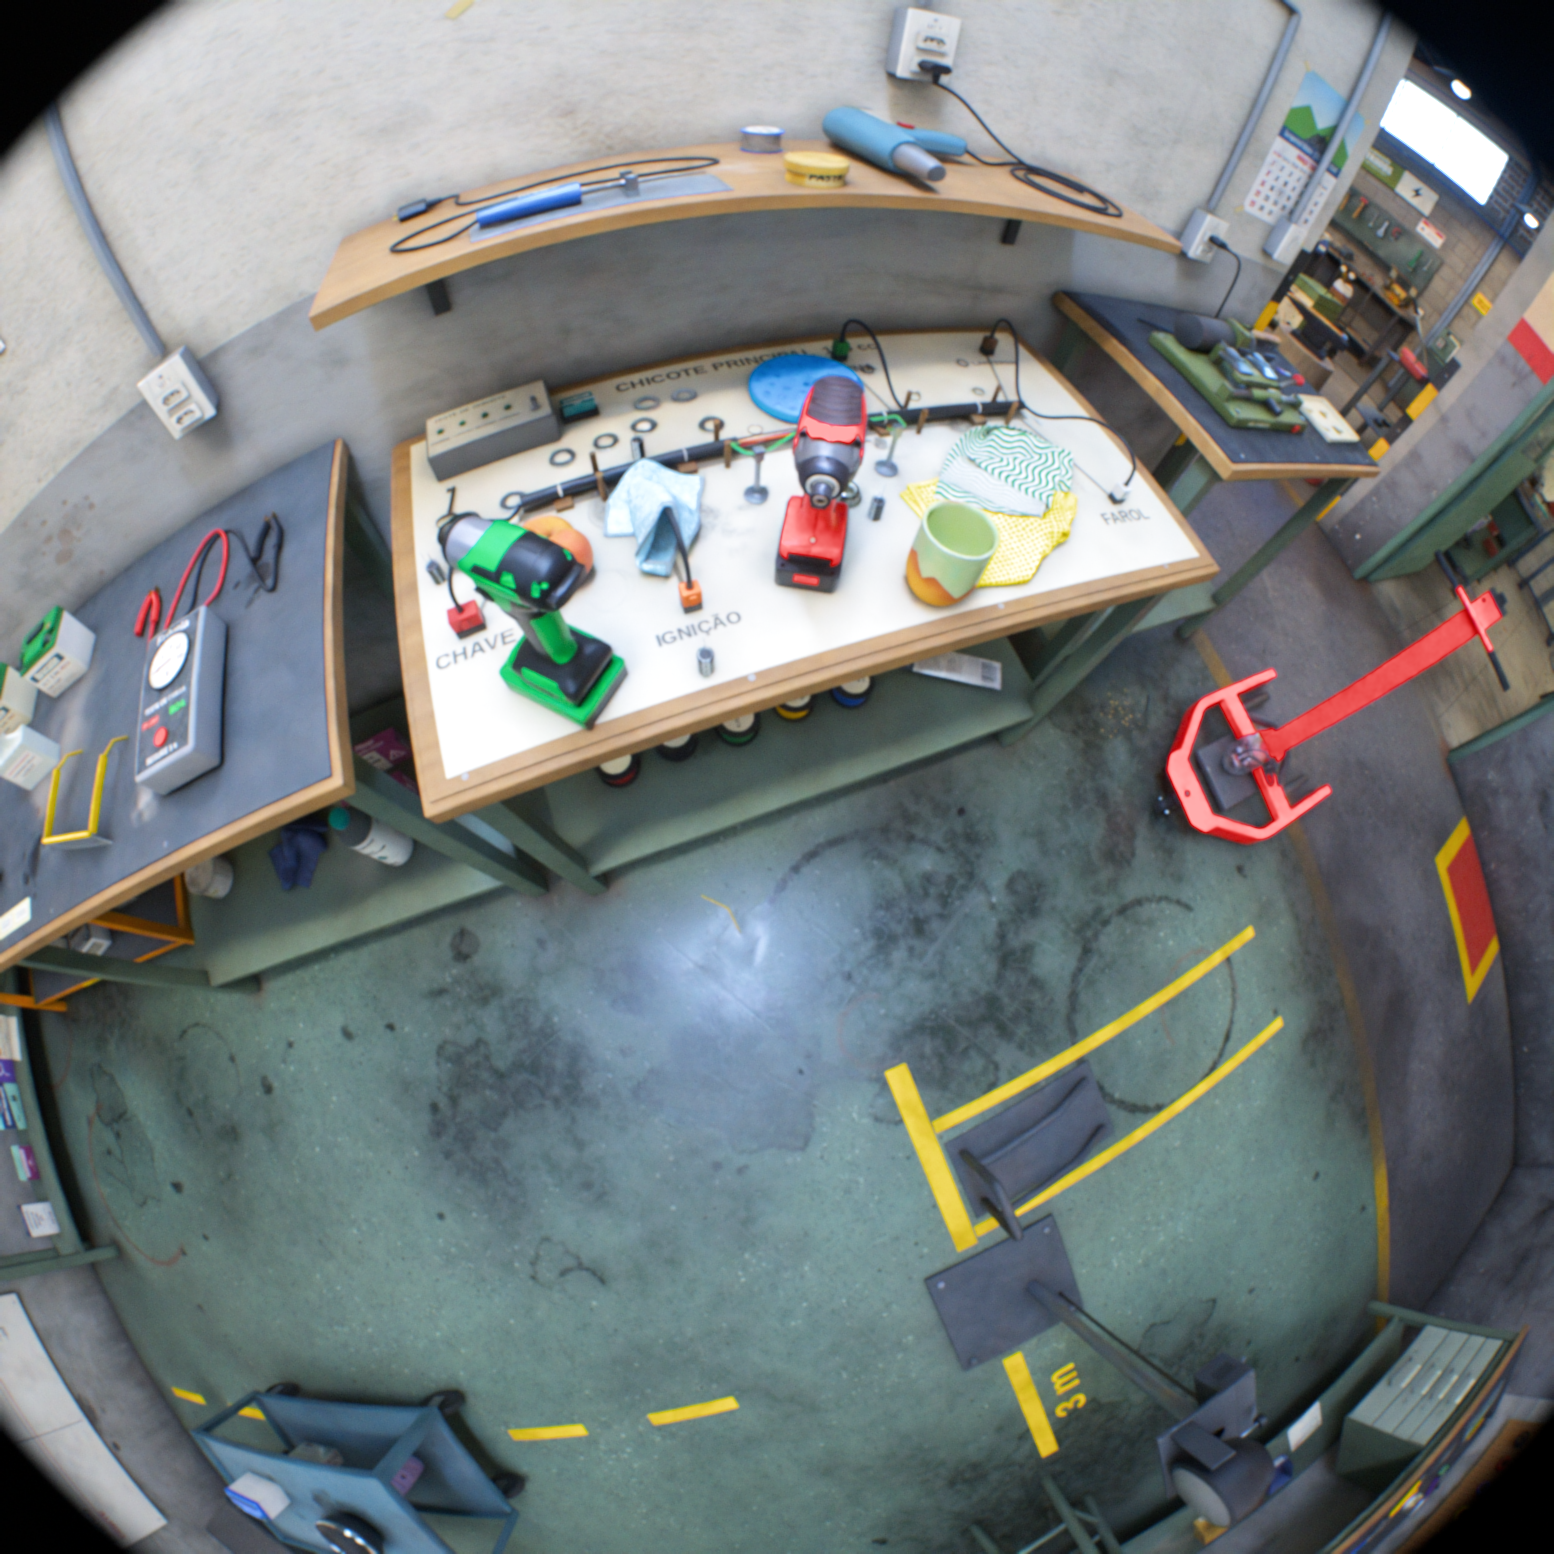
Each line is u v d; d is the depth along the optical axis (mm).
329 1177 1079
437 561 631
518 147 398
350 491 724
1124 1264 1115
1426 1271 959
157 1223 908
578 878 1152
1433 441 1194
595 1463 878
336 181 325
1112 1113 1246
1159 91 365
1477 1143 1134
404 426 719
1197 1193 1172
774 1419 969
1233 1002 1337
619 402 765
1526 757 1204
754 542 692
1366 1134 1200
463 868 1149
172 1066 1093
